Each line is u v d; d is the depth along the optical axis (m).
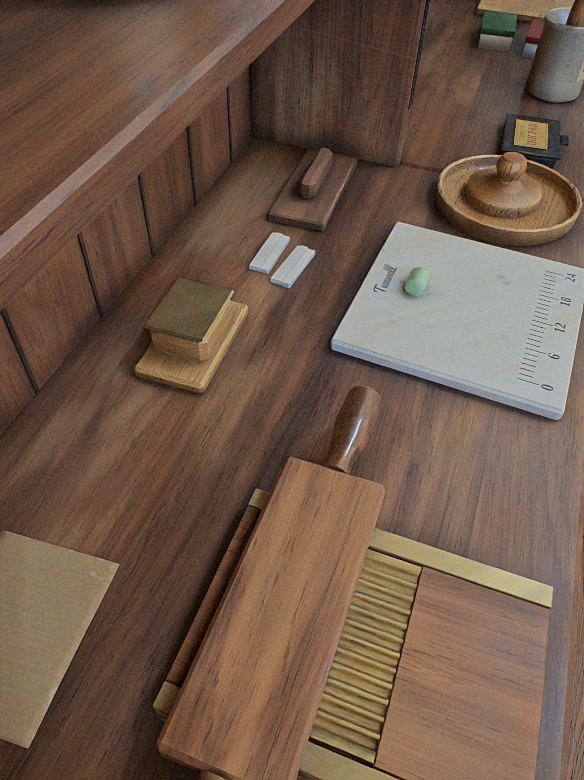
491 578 0.394
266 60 0.730
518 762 0.328
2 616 0.398
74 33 0.280
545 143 0.780
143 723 0.360
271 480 0.470
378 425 0.506
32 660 0.381
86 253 0.531
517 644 0.368
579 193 0.738
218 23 0.291
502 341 0.551
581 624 1.312
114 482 0.466
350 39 0.681
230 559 0.399
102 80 0.249
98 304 0.571
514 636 0.371
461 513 0.454
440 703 0.346
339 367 0.547
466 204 0.706
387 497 0.462
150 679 0.376
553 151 0.768
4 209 0.189
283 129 0.784
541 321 0.569
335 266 0.640
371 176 0.755
